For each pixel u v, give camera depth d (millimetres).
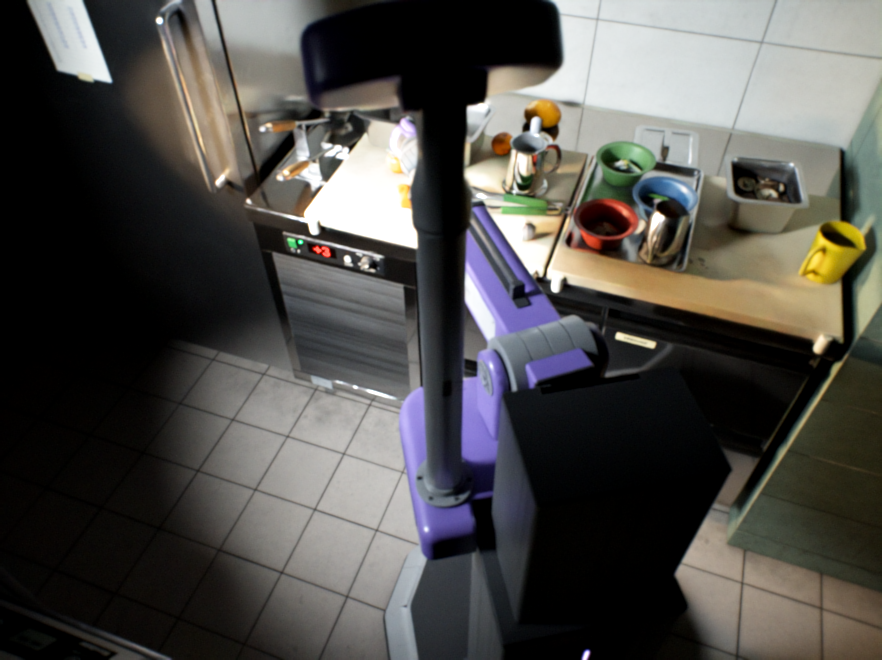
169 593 1953
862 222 1551
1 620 1195
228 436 2291
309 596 1944
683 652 1844
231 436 2291
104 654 1168
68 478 2195
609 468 773
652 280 1492
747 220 1561
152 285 2206
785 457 1698
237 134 1668
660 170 1750
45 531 2078
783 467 1725
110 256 2170
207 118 1629
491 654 1120
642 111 1968
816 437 1615
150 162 1803
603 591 962
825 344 1392
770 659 1833
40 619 1223
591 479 764
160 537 2063
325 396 2395
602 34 1858
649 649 1124
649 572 943
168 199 1883
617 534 836
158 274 2151
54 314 2661
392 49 533
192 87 1579
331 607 1923
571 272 1511
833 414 1548
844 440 1592
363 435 2288
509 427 822
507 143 1765
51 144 1887
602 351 1041
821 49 1710
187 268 2077
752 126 1896
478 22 537
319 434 2293
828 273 1454
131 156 1812
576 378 995
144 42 1536
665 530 853
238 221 1849
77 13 1542
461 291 750
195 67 1536
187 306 2224
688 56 1825
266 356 2277
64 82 1706
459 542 1038
